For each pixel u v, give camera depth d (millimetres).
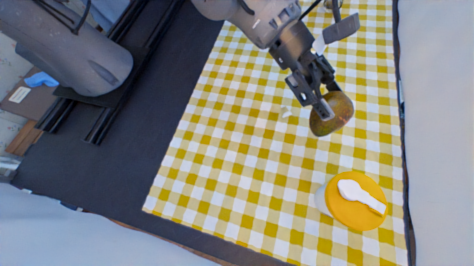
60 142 628
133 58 690
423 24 543
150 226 488
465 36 399
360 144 512
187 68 702
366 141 515
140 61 680
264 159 524
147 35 745
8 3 381
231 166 529
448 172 370
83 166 582
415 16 582
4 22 403
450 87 408
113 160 579
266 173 509
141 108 649
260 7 265
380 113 544
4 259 243
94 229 427
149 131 607
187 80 677
